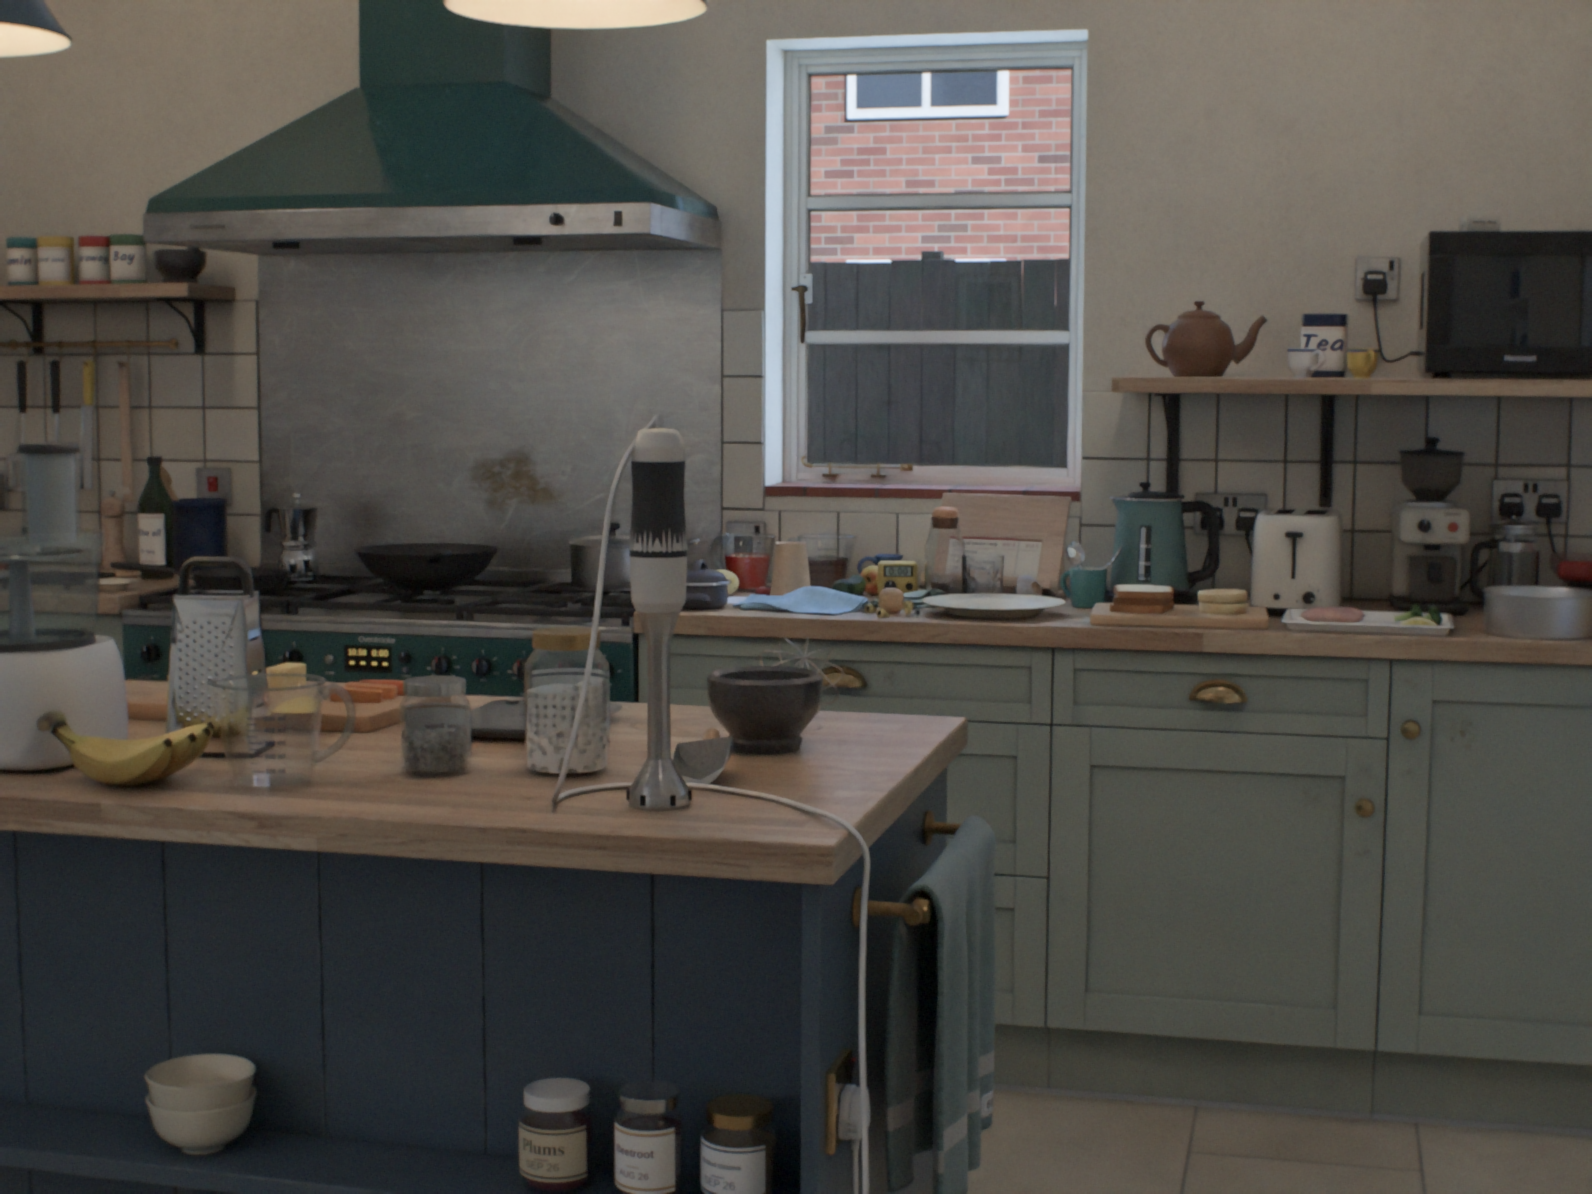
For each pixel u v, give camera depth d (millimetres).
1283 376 4292
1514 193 4146
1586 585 3905
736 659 4018
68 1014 2446
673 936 2251
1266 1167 3638
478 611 4144
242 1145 2349
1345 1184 3558
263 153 4346
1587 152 4105
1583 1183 3553
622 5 2541
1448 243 3808
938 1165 2260
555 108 4427
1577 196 4118
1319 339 4092
